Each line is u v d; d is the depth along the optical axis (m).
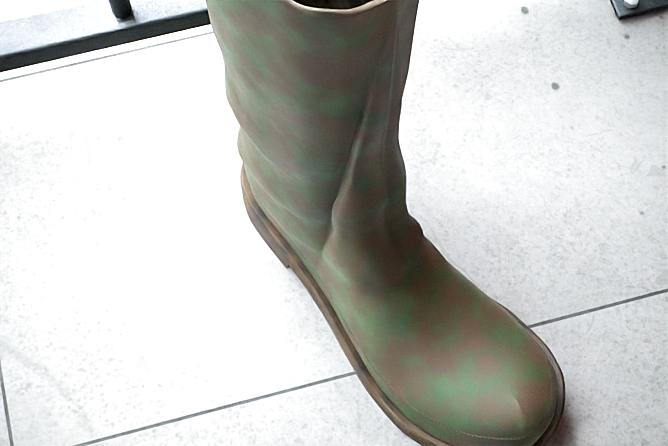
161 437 0.755
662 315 0.788
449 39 0.878
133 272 0.802
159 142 0.843
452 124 0.849
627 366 0.774
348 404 0.764
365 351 0.736
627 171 0.832
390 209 0.666
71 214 0.820
